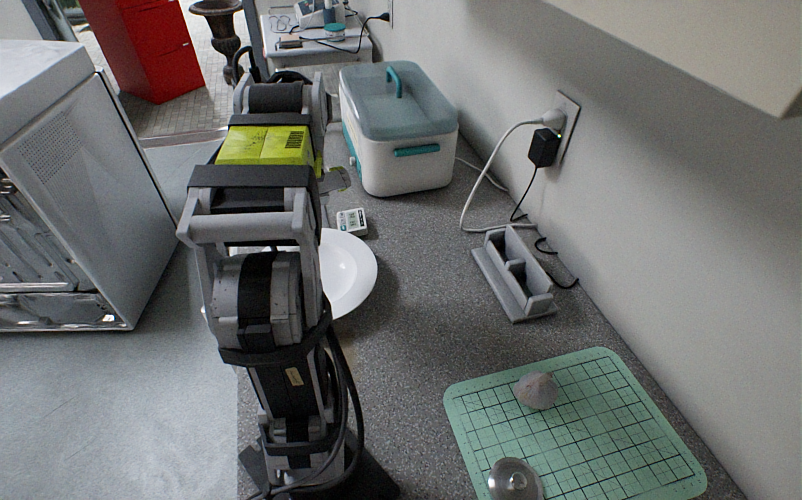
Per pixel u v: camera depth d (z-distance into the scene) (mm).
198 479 1322
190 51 3292
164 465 1351
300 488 417
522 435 556
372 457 529
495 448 544
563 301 727
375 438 555
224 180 273
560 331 681
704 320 522
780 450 459
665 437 556
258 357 282
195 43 4266
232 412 1480
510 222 881
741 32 126
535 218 864
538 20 735
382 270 777
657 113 533
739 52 127
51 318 1639
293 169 282
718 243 485
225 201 272
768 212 427
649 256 589
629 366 636
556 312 704
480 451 541
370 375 622
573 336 675
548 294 668
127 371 1592
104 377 1573
